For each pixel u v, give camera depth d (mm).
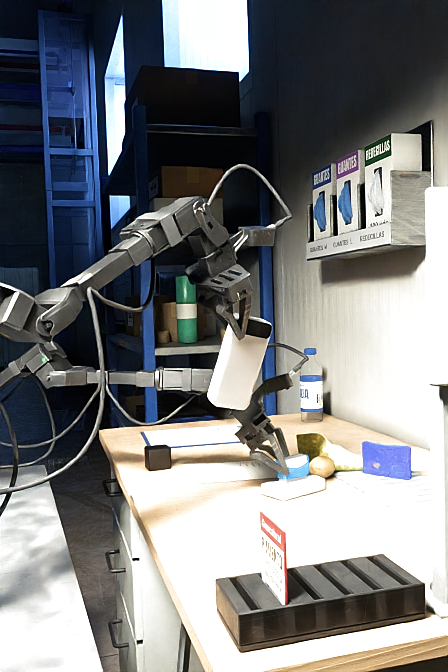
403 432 1593
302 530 976
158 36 4334
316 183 1792
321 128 1962
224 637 673
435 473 725
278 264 2368
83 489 3983
